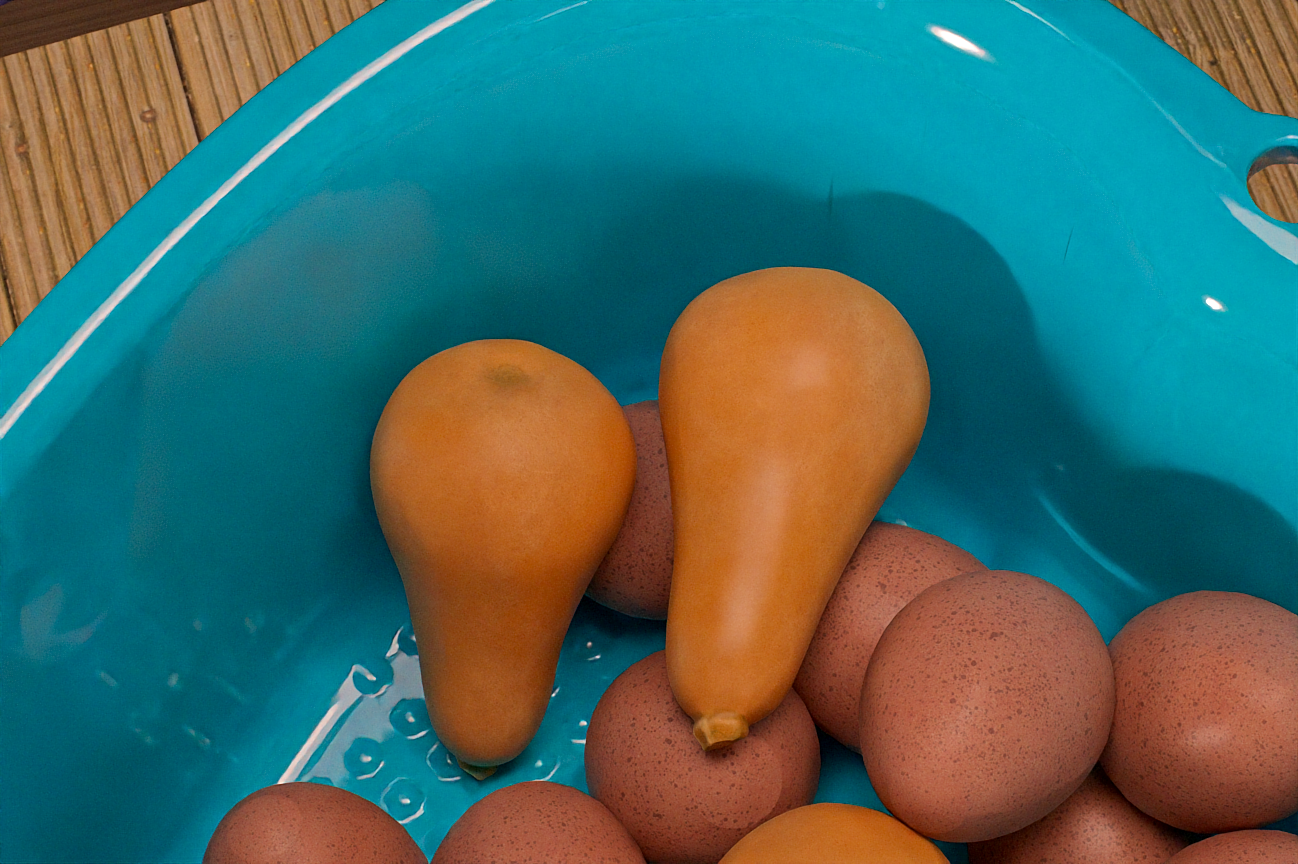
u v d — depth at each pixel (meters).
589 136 0.797
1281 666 0.740
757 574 0.766
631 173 0.815
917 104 0.780
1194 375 0.749
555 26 0.765
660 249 0.843
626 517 0.829
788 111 0.799
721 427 0.777
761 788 0.782
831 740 0.857
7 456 0.714
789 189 0.822
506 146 0.786
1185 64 0.743
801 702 0.806
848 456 0.775
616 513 0.796
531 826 0.774
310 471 0.819
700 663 0.764
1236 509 0.779
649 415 0.842
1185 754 0.747
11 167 0.950
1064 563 0.838
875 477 0.782
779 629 0.766
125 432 0.745
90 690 0.777
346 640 0.870
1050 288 0.789
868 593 0.797
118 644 0.781
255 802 0.782
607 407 0.797
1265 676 0.739
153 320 0.733
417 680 0.871
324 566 0.849
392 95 0.754
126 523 0.762
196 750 0.834
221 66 0.962
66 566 0.747
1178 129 0.736
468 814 0.788
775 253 0.844
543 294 0.840
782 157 0.813
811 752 0.798
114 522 0.757
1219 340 0.735
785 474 0.771
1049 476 0.832
